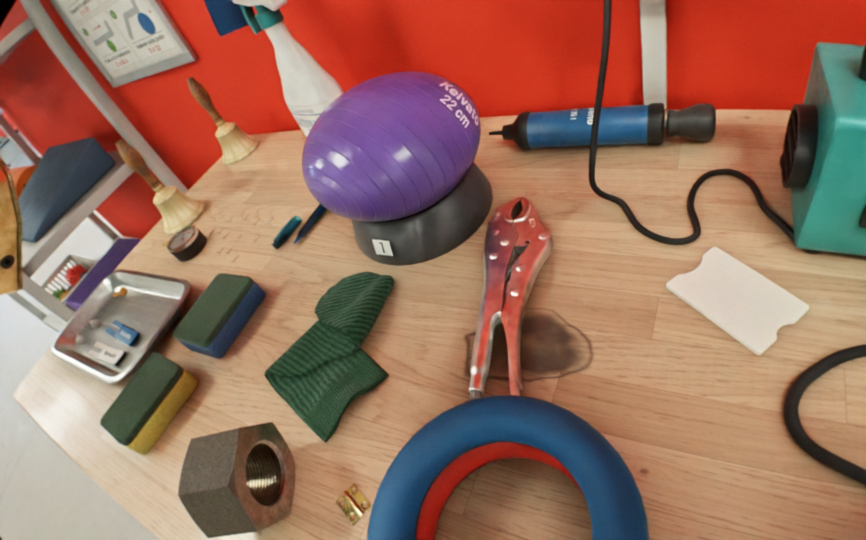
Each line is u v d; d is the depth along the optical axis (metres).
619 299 0.375
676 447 0.288
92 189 0.996
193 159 1.070
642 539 0.216
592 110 0.490
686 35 0.459
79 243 3.196
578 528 0.275
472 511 0.302
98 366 0.536
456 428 0.283
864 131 0.248
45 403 0.533
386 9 0.573
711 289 0.349
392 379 0.393
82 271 1.519
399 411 0.371
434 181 0.405
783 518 0.240
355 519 0.321
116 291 0.649
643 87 0.511
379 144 0.389
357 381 0.395
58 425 0.495
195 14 0.693
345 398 0.379
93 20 0.780
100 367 0.533
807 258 0.342
